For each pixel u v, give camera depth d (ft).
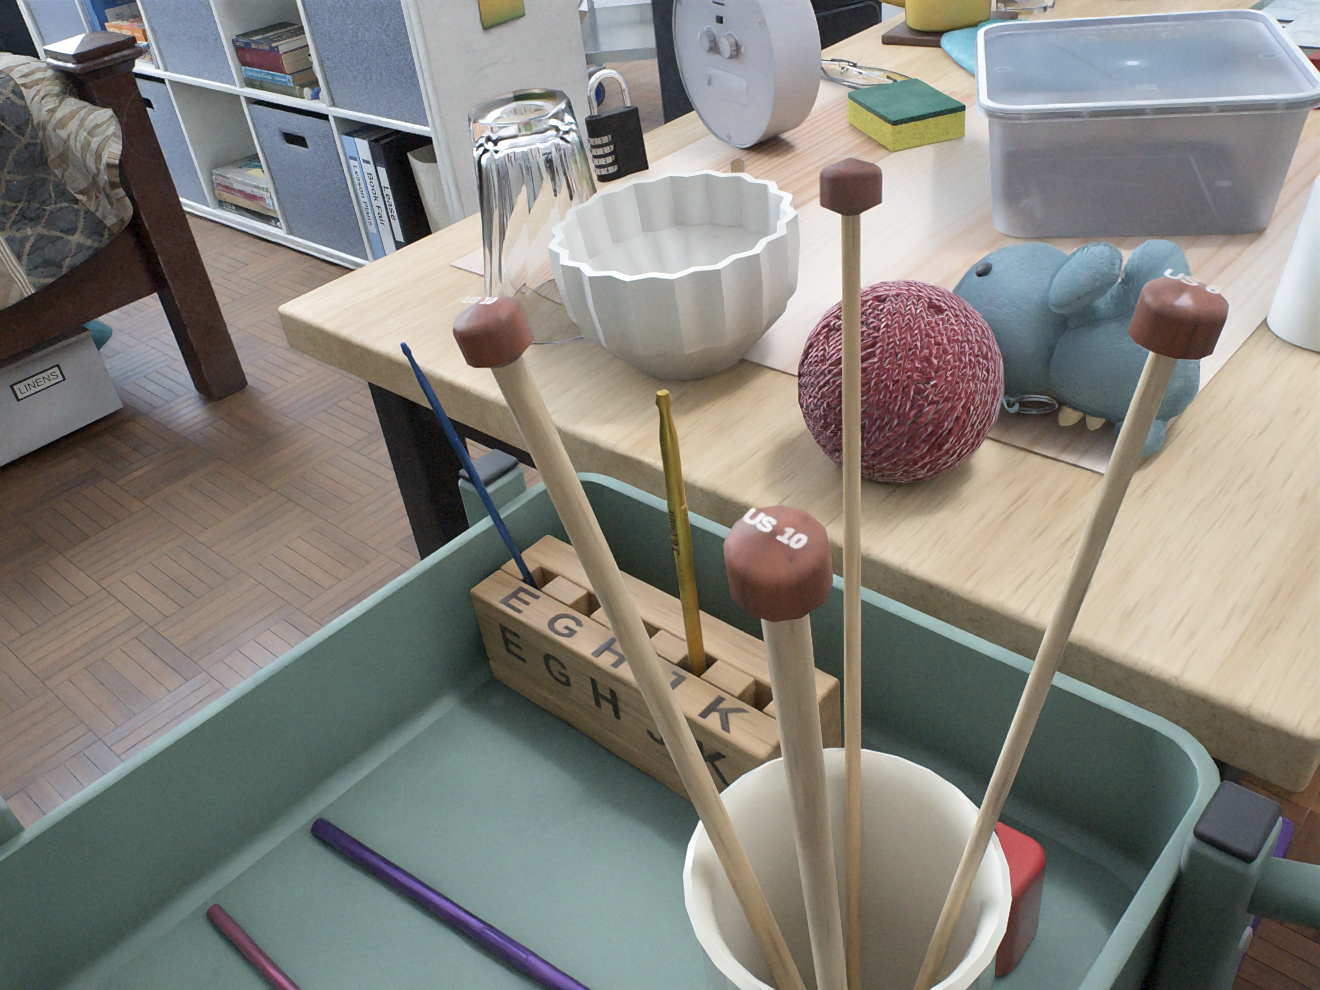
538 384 1.973
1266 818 0.978
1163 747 1.141
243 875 1.379
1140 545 1.461
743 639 1.381
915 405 1.470
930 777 0.893
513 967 1.240
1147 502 1.530
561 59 7.516
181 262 6.725
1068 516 1.524
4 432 6.655
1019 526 1.518
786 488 1.645
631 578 1.498
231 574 5.704
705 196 2.018
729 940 0.943
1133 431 0.574
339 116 7.700
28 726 4.966
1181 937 1.049
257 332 7.972
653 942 1.246
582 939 1.258
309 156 8.243
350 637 1.419
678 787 1.392
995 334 1.628
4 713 5.050
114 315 8.483
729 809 0.897
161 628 5.416
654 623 1.423
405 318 2.246
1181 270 1.512
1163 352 0.533
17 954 1.212
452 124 7.036
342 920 1.312
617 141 2.702
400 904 1.321
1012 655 1.238
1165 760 1.147
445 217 7.653
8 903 1.185
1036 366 1.642
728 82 2.749
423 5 6.622
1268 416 1.660
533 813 1.408
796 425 1.778
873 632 1.358
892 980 1.067
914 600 1.495
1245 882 0.965
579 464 1.876
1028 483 1.592
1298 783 1.232
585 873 1.328
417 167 7.540
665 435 1.165
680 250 2.054
